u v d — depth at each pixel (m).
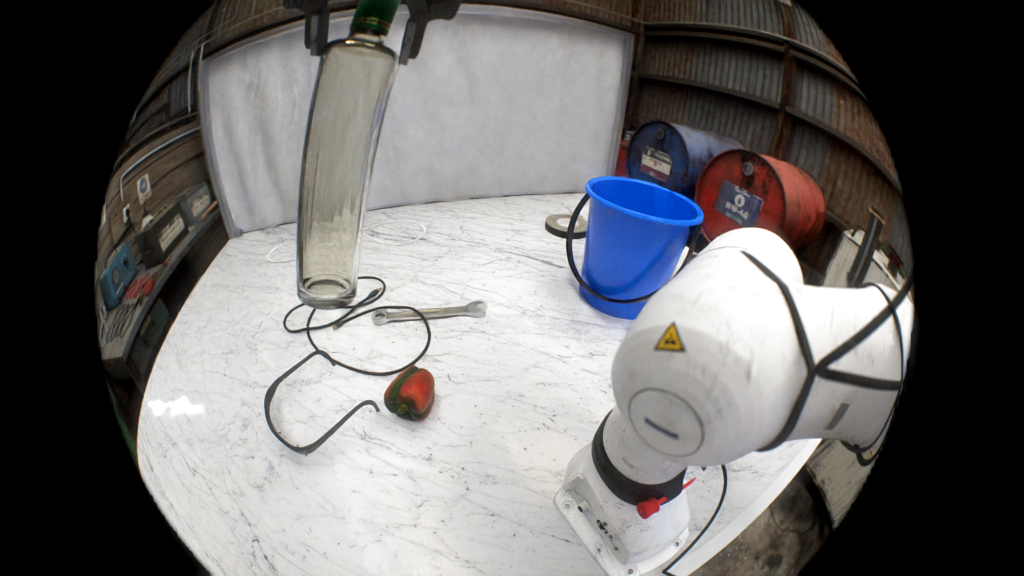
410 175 1.131
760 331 0.113
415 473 0.399
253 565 0.212
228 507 0.275
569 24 0.913
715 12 1.623
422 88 0.964
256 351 0.547
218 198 0.857
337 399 0.487
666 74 2.510
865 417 0.077
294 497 0.332
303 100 0.836
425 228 1.032
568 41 0.987
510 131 1.165
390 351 0.590
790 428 0.102
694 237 0.547
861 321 0.090
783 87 1.341
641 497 0.273
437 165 1.153
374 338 0.614
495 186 1.276
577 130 1.239
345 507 0.340
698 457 0.121
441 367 0.567
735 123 1.980
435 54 0.896
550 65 1.026
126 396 0.606
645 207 0.747
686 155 1.538
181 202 1.095
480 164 1.203
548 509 0.366
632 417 0.147
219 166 0.824
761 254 0.166
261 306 0.665
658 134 1.703
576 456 0.414
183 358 0.485
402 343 0.609
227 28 1.218
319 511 0.325
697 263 0.182
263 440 0.394
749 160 1.173
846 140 0.968
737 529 0.299
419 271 0.821
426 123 1.046
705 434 0.113
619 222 0.575
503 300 0.737
